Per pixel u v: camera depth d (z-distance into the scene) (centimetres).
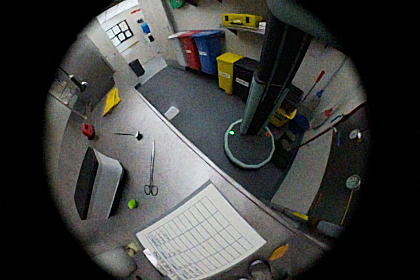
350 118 25.9
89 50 39.5
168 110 153.3
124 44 176.3
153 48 239.0
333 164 31.7
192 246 16.3
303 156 73.5
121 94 46.9
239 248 14.8
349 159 20.7
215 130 127.7
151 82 202.9
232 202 20.0
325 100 60.2
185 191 22.5
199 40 89.0
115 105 42.3
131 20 130.4
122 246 16.3
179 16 87.2
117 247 15.1
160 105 162.2
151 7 68.8
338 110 41.2
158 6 65.6
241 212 18.8
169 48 154.7
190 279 11.6
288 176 79.6
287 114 104.5
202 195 21.2
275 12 9.5
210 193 21.1
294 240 12.5
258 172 100.9
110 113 41.3
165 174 24.7
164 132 29.7
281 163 94.6
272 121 107.0
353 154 18.8
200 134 128.7
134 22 142.0
